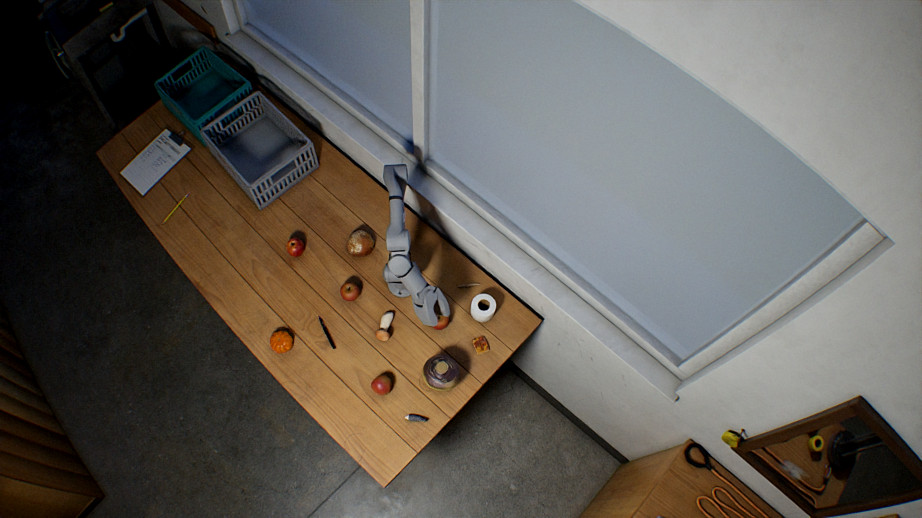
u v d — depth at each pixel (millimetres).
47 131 3236
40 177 3060
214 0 2141
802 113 749
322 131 2301
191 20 2490
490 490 2454
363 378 1858
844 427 1120
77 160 3130
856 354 971
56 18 2542
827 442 1211
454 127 3352
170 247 2027
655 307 2904
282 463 2444
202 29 2458
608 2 882
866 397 1014
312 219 2115
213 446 2447
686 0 768
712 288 2973
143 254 2865
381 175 2173
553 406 2646
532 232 1856
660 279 2979
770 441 1401
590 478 2496
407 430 1790
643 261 3022
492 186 3178
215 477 2381
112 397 2495
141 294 2760
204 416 2508
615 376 1922
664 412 1835
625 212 3155
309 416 2554
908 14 488
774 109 787
